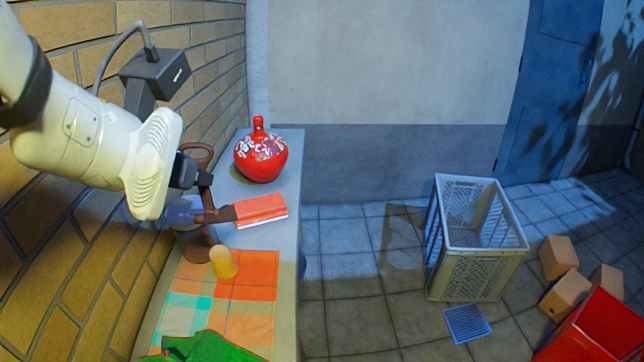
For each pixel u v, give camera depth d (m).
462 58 1.569
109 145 0.139
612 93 1.977
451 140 1.787
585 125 2.040
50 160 0.090
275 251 0.596
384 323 1.013
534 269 1.280
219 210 0.364
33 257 0.131
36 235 0.146
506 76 1.674
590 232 1.521
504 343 0.874
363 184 1.795
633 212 1.672
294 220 0.710
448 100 1.664
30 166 0.078
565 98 1.867
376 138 1.676
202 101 0.799
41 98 0.075
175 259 0.500
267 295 0.475
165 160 0.167
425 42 1.491
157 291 0.404
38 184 0.168
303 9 1.304
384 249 1.457
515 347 0.843
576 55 1.729
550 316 0.958
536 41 1.619
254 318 0.417
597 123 2.075
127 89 0.190
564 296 0.926
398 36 1.452
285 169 0.947
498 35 1.549
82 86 0.268
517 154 1.974
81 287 0.204
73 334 0.146
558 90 1.820
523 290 1.149
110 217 0.324
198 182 0.280
